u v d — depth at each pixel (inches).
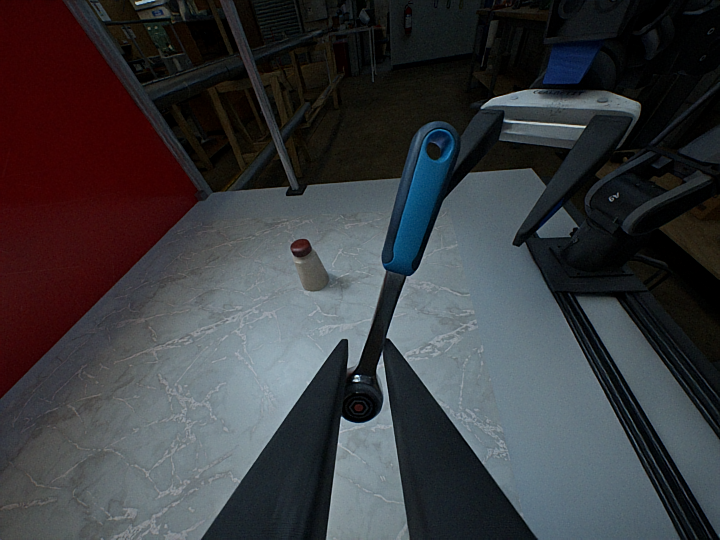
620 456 10.64
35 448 14.15
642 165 12.79
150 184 27.15
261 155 59.77
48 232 19.19
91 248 21.90
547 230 20.64
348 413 4.81
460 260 19.57
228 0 18.53
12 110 17.39
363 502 10.71
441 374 13.90
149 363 17.01
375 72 223.98
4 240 17.03
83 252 21.34
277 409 13.82
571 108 6.46
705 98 11.34
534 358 13.87
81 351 18.54
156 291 22.03
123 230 24.46
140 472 12.63
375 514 10.41
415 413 2.79
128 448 13.48
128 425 14.33
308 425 2.62
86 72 21.56
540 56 116.83
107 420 14.69
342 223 25.25
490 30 98.89
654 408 11.60
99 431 14.32
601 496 9.91
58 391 16.48
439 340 15.28
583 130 6.45
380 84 196.72
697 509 8.82
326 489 2.24
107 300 22.23
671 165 12.36
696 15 6.50
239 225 27.73
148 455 13.11
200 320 19.02
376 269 20.16
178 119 101.23
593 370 12.94
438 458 2.17
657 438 10.28
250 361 16.07
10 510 12.25
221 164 121.24
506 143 94.12
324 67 310.62
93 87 22.06
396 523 10.14
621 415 11.34
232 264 23.16
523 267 18.34
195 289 21.50
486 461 11.08
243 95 163.02
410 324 16.31
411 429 2.54
